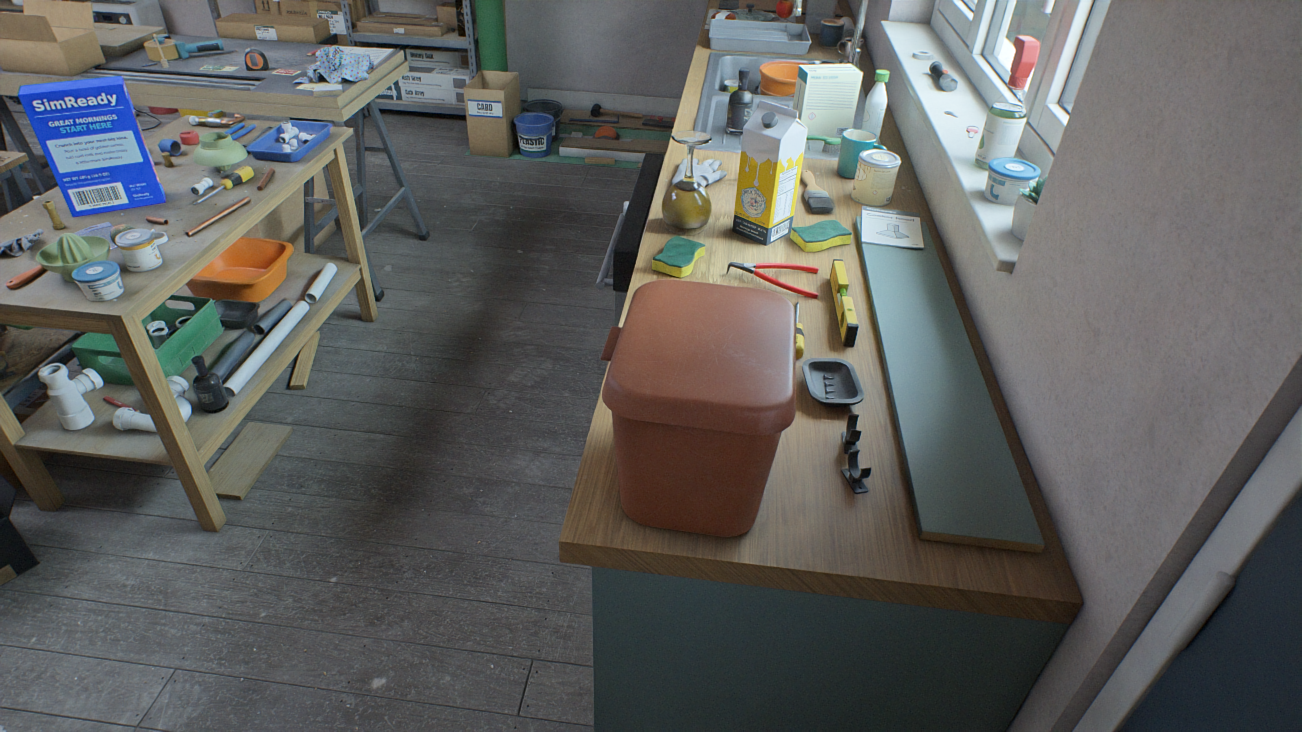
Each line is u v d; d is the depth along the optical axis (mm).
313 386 2609
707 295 985
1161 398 787
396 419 2488
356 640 1847
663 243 1568
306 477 2270
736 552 937
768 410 810
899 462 1074
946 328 1321
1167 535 755
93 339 2201
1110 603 843
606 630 1041
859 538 961
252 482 2232
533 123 4311
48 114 1841
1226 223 713
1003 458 1064
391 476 2284
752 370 861
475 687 1761
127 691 1726
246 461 2288
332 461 2329
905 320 1337
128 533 2083
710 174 1786
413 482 2268
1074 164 1039
